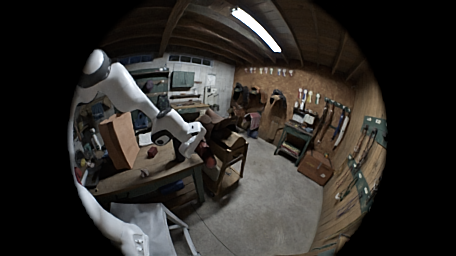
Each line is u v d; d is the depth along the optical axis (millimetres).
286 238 510
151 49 1063
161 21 371
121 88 127
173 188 801
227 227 732
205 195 1101
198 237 568
